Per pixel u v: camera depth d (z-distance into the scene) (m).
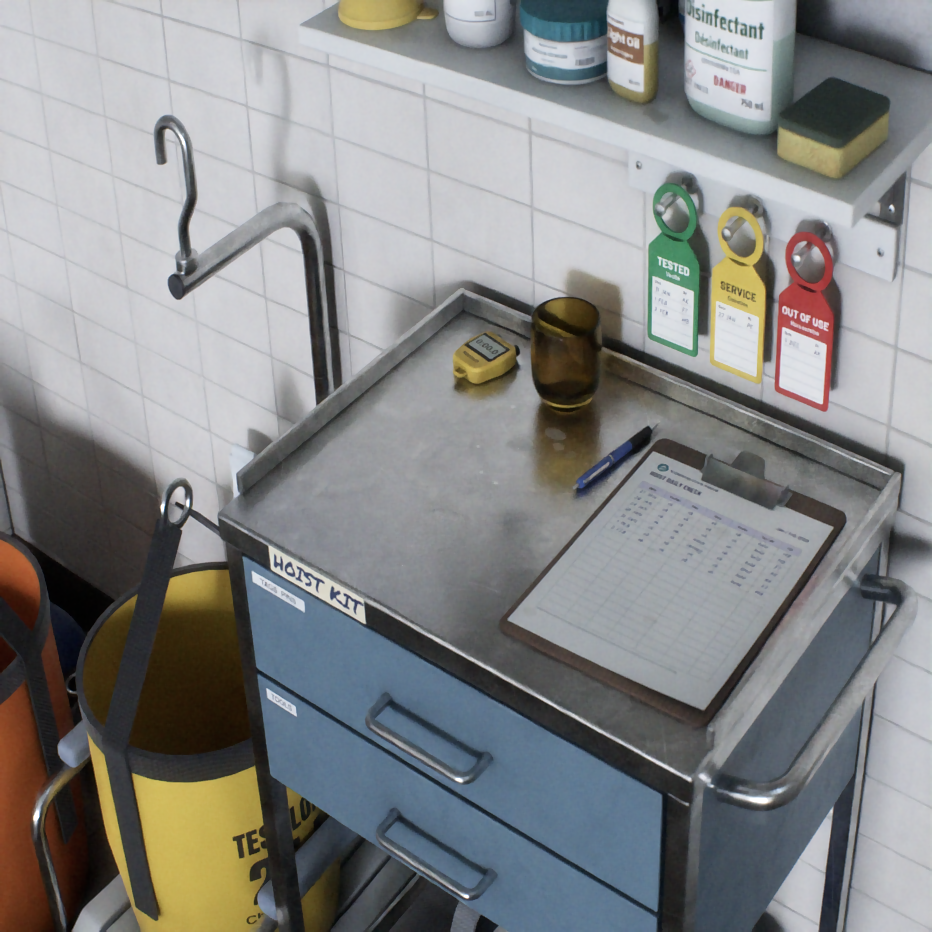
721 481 1.692
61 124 2.413
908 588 1.623
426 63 1.535
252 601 1.737
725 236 1.621
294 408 2.314
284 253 2.194
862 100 1.361
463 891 1.629
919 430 1.652
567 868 1.568
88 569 2.891
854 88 1.379
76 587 2.942
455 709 1.581
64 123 2.407
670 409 1.805
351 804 1.771
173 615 2.287
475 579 1.612
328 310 2.182
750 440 1.755
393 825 1.734
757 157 1.363
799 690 1.587
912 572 1.728
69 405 2.712
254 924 2.048
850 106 1.353
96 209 2.439
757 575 1.587
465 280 1.995
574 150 1.804
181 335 2.422
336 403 1.821
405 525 1.679
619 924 1.551
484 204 1.924
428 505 1.702
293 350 2.264
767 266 1.699
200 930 2.139
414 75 1.549
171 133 2.250
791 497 1.673
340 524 1.686
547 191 1.854
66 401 2.715
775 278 1.697
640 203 1.774
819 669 1.621
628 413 1.803
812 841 1.987
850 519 1.647
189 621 2.301
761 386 1.767
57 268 2.573
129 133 2.312
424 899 2.124
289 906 1.967
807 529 1.634
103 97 2.321
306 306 2.208
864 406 1.686
